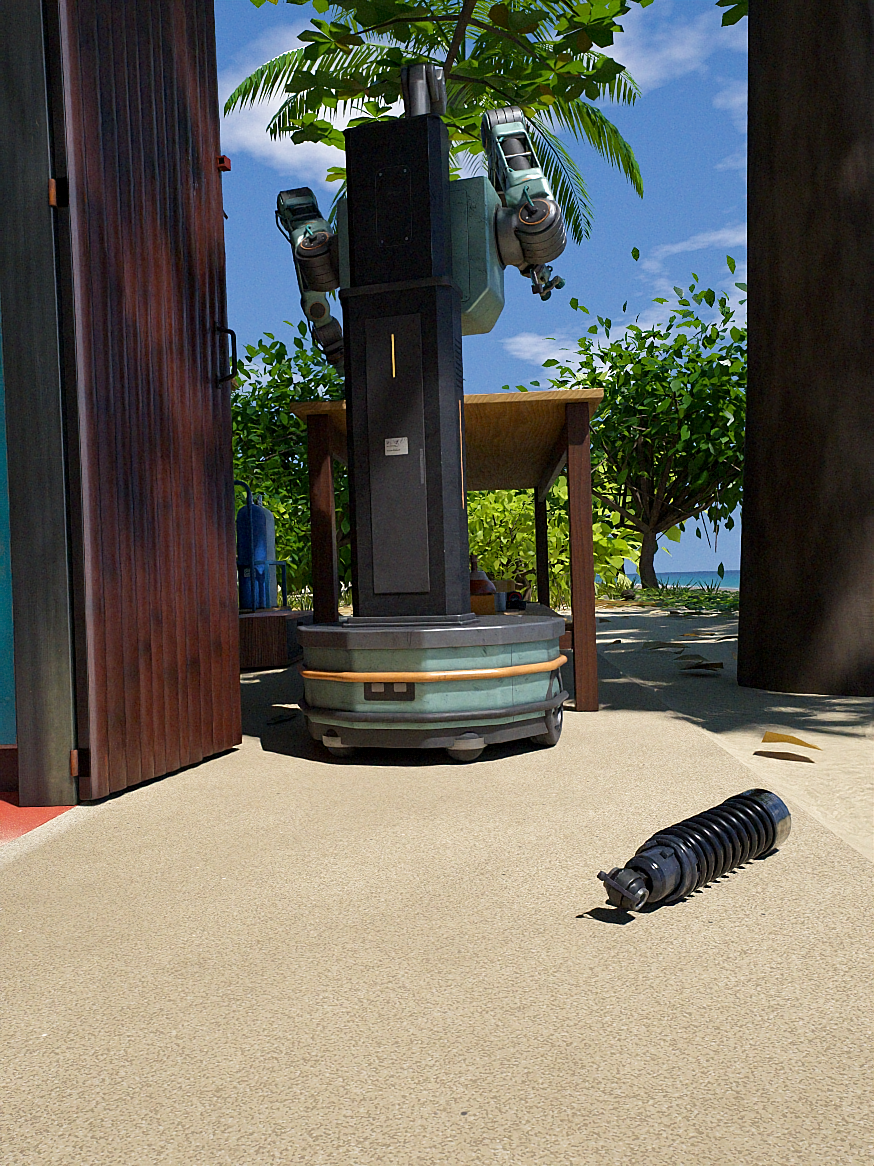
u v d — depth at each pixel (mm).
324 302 2511
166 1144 589
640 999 760
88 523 1498
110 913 1004
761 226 2913
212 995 794
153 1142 591
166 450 1716
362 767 1732
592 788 1503
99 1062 692
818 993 764
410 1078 652
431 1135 586
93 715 1497
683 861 963
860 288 2745
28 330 1505
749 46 2984
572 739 1954
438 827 1297
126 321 1622
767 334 2879
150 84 1714
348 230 1862
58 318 1505
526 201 1944
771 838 1099
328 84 7116
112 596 1547
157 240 1714
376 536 1814
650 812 1343
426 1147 574
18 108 1505
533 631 1779
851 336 2734
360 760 1801
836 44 2793
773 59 2878
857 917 925
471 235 1890
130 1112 626
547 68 6978
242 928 944
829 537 2695
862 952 842
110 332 1570
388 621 1808
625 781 1546
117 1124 613
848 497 2676
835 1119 593
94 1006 784
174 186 1781
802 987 775
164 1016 760
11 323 1507
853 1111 602
